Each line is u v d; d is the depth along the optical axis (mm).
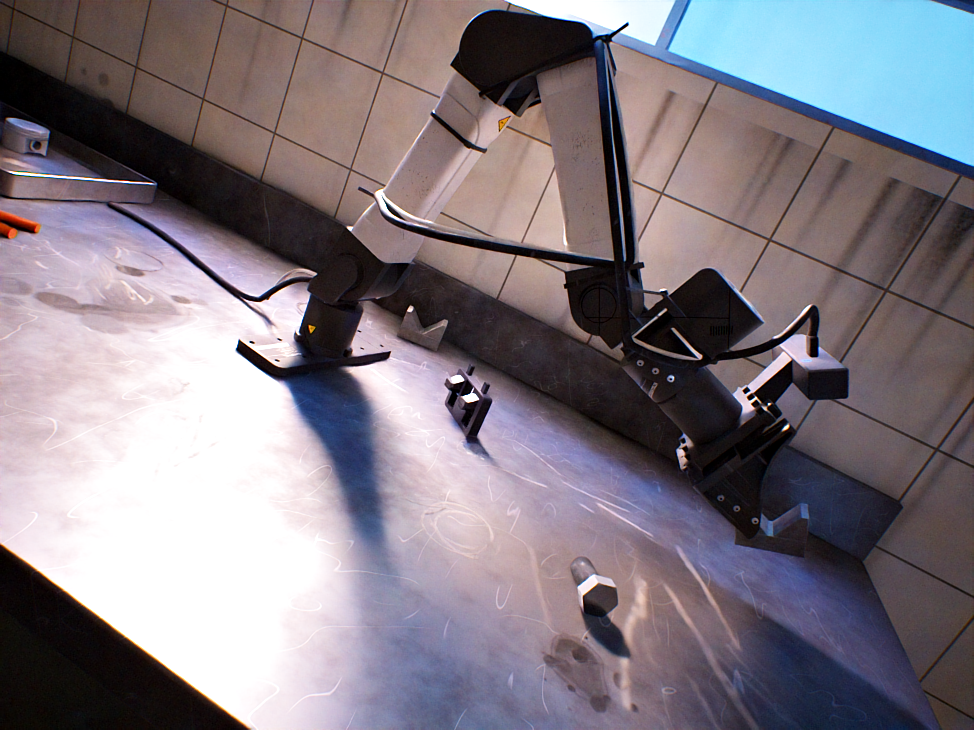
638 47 910
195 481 468
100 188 918
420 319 990
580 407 931
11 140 969
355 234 678
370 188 1002
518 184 923
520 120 905
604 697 433
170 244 890
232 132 1066
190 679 329
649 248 879
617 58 848
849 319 814
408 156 650
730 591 632
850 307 812
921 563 839
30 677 437
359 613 415
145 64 1099
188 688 326
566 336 924
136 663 334
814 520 852
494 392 868
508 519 590
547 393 944
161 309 696
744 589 647
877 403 821
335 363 734
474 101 604
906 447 820
